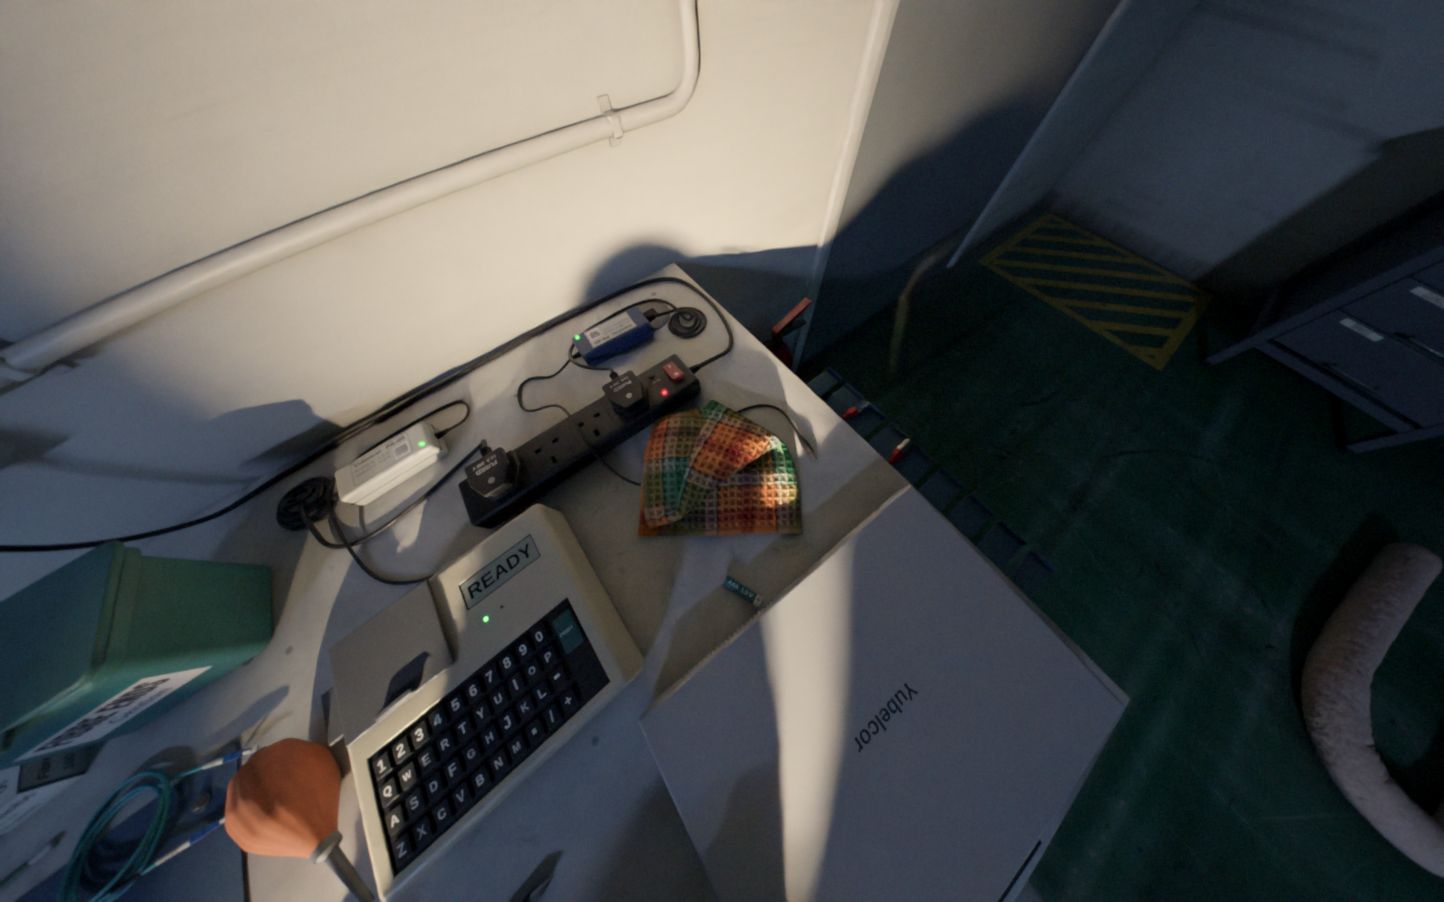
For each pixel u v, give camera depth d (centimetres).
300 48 21.1
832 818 22.1
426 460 37.8
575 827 24.4
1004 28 63.5
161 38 17.6
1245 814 71.6
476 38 25.9
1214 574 95.9
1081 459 114.2
